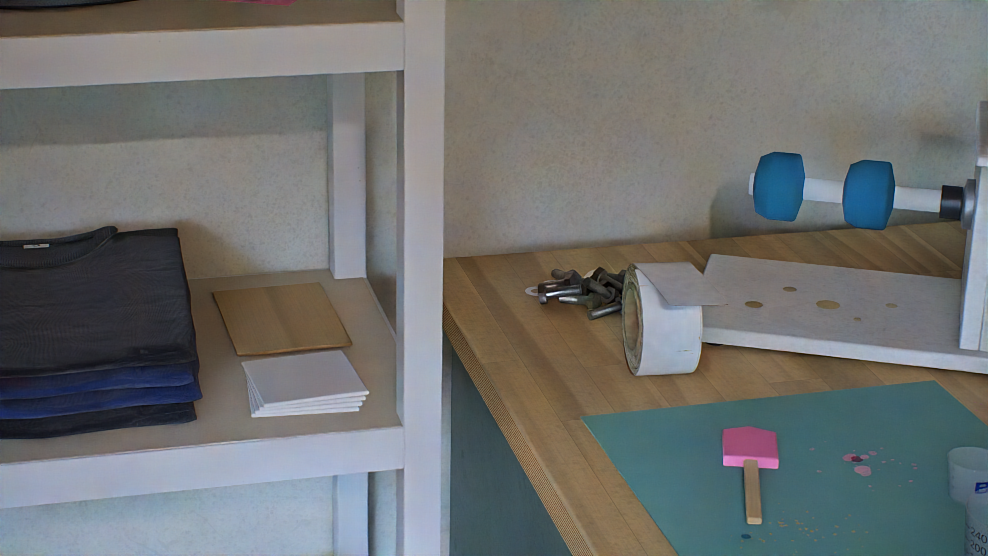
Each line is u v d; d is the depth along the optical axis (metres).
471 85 1.960
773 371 1.723
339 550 2.061
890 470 1.540
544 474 1.536
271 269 1.979
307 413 1.642
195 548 2.077
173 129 1.898
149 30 1.448
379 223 1.991
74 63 1.437
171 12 1.504
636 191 2.053
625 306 1.724
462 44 1.942
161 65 1.455
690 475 1.525
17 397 1.555
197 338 1.793
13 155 1.867
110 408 1.586
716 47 2.014
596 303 1.844
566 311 1.848
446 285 1.906
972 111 2.121
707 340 1.765
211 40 1.457
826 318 1.787
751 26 2.015
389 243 2.002
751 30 2.017
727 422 1.618
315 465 1.614
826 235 2.066
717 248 2.021
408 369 1.603
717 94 2.034
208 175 1.925
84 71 1.442
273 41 1.470
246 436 1.601
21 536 2.019
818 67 2.053
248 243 1.963
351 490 2.038
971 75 2.104
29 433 1.577
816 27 2.035
